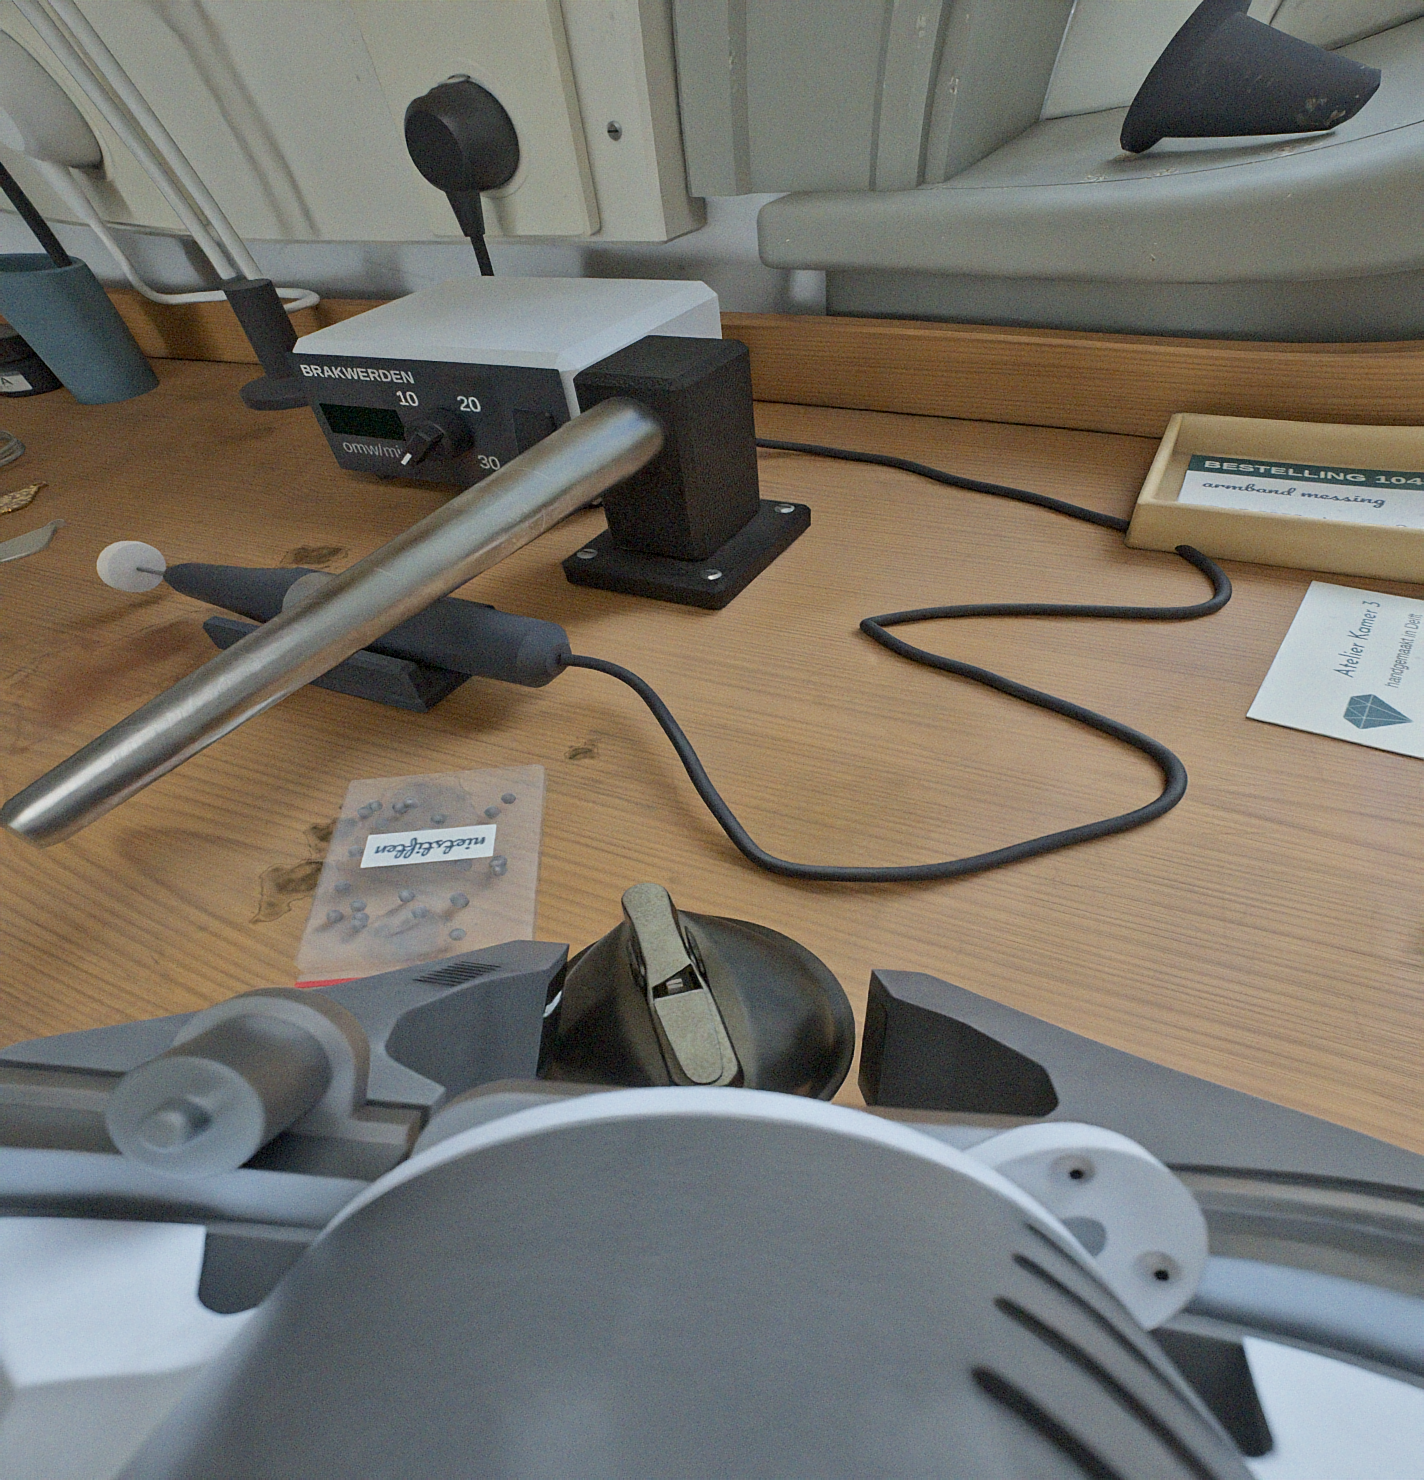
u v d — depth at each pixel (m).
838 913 0.207
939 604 0.297
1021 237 0.338
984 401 0.392
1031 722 0.250
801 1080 0.151
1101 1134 0.062
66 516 0.416
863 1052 0.157
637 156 0.372
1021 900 0.206
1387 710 0.240
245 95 0.432
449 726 0.272
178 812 0.253
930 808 0.229
